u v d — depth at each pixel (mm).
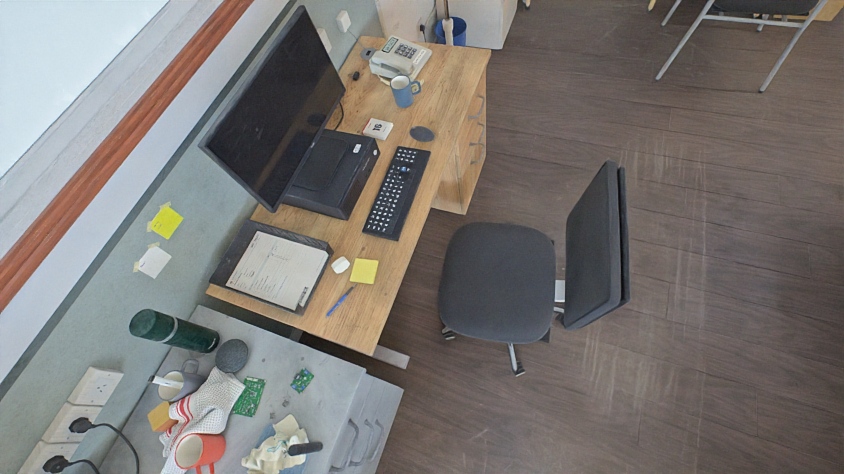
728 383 1544
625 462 1478
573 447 1525
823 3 1699
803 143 1970
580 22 2628
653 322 1691
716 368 1574
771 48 2279
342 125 1502
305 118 1158
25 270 785
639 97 2262
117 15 866
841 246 1716
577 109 2291
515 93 2424
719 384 1548
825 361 1529
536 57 2540
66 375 927
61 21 777
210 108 1120
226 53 1125
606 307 903
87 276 916
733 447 1449
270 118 1030
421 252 2017
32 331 838
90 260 914
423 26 2341
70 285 887
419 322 1849
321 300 1177
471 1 2367
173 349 1178
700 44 2377
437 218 2096
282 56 1023
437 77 1544
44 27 755
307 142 1190
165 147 1021
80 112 837
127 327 1044
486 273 1451
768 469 1404
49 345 876
